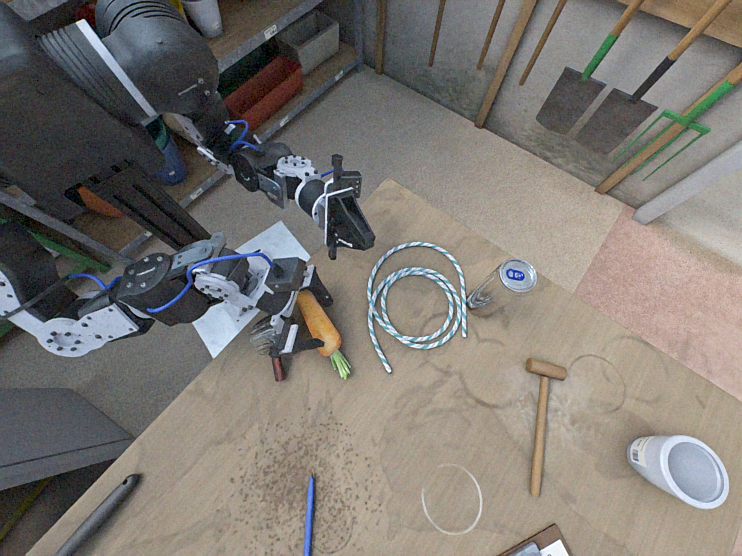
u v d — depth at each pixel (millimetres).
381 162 1770
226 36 1329
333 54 1944
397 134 1848
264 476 474
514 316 564
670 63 1063
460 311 559
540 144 1706
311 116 1910
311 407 510
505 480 469
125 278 370
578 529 446
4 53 252
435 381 523
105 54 305
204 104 399
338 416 504
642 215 1564
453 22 1522
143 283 352
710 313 1423
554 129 1498
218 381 526
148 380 1336
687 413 501
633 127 1283
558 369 505
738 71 986
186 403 514
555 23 1270
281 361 517
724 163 1202
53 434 1004
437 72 1782
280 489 467
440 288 585
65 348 380
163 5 327
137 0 313
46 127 298
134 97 334
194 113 425
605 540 441
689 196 1364
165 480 473
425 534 445
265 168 482
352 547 440
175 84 345
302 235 1596
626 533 443
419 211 650
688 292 1461
